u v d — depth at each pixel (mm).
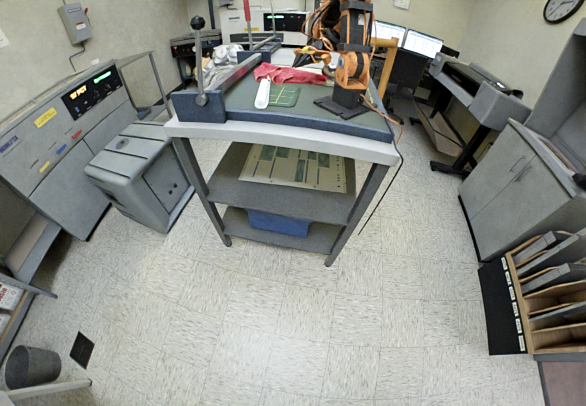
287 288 1118
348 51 432
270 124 541
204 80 1783
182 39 2210
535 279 621
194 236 1307
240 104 555
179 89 2895
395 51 1375
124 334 859
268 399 736
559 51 591
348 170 978
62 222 932
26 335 659
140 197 975
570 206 487
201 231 1333
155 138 1073
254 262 1213
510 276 792
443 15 1672
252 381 793
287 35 1955
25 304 739
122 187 859
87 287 993
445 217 1426
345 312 1027
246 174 944
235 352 885
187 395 709
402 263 1199
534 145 683
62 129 828
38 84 855
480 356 744
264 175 941
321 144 506
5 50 524
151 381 723
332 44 541
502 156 979
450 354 798
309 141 507
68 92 786
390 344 894
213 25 2494
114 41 1433
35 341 659
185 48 2303
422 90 2700
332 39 492
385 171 537
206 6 2253
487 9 1181
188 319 975
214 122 545
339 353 886
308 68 787
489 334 801
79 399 542
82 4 895
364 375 801
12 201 839
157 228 1203
